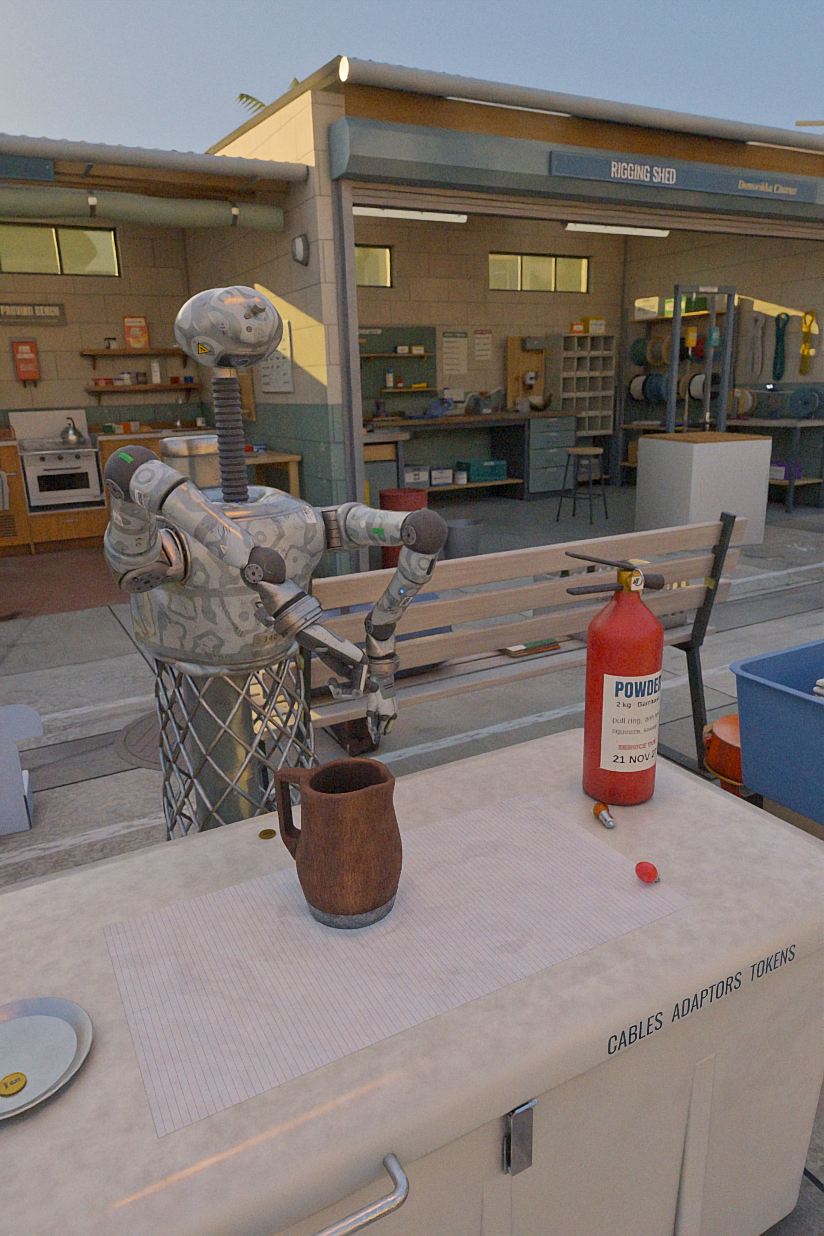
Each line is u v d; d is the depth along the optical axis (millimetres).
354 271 4598
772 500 7958
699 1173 1015
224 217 4636
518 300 8642
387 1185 753
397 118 4583
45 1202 647
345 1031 807
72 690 3480
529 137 4997
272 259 5201
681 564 2348
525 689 3330
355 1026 813
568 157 4823
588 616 2254
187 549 1220
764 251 7610
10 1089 747
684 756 2685
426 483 8039
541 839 1132
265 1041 798
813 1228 1206
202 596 1267
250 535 983
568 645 2453
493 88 4335
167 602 1315
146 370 7051
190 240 6796
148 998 859
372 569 5576
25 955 932
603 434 9235
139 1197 651
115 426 6692
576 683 3378
